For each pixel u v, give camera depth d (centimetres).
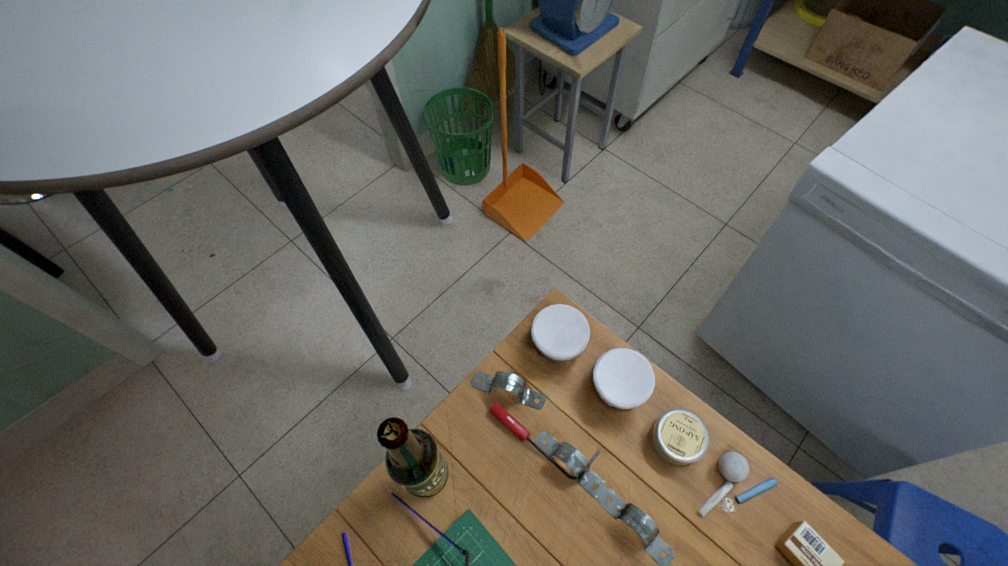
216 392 161.2
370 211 199.6
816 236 107.8
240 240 192.1
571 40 161.5
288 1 83.2
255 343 170.1
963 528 101.7
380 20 80.5
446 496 66.2
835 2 243.8
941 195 91.4
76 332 141.6
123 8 81.6
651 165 212.9
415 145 155.3
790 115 229.4
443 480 63.9
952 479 148.9
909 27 215.2
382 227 195.5
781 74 244.4
